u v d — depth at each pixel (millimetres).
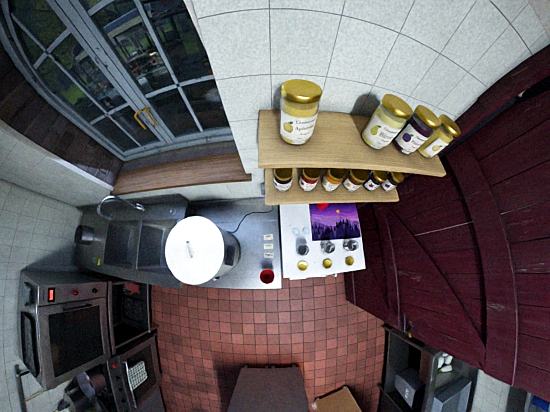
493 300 198
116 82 341
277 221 1129
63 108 294
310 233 969
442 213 479
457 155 357
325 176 557
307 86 229
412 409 588
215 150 818
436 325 425
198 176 761
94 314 649
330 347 1373
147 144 770
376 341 1351
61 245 721
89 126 471
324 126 368
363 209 1215
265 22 168
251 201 1104
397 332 1210
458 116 284
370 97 326
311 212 1011
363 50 205
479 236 291
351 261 895
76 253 859
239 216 1143
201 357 1323
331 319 1490
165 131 702
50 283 391
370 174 544
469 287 312
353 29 166
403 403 709
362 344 1355
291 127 287
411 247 684
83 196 747
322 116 382
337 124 372
